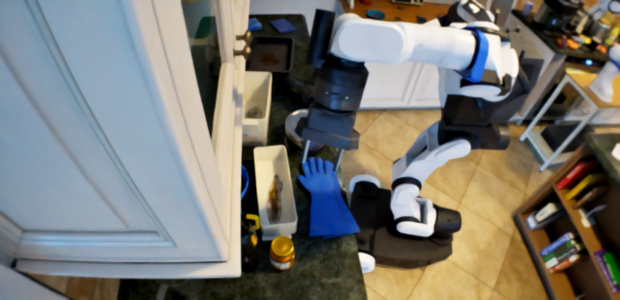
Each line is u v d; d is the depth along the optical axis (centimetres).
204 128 30.1
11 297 32.2
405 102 252.1
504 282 170.4
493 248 185.9
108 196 26.6
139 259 37.7
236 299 77.2
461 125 106.2
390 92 241.4
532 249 182.2
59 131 19.6
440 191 213.9
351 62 49.2
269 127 118.0
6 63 14.3
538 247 173.9
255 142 108.6
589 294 143.5
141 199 26.8
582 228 141.7
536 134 240.2
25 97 16.3
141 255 37.4
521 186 220.8
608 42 216.7
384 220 178.1
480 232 193.5
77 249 35.0
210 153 32.9
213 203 32.3
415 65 222.4
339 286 81.4
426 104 256.3
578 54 196.7
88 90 16.7
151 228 33.2
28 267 35.3
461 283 170.4
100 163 23.4
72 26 13.6
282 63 145.0
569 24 206.5
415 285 169.7
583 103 249.2
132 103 18.6
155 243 34.4
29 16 12.8
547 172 232.1
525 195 215.2
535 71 79.4
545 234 180.2
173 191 26.7
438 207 164.9
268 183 101.5
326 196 97.7
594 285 141.9
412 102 252.8
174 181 25.5
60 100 18.0
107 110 18.3
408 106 255.4
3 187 23.0
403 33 44.6
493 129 104.1
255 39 153.4
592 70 214.6
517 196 214.3
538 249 173.0
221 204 39.5
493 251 184.4
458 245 187.0
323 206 95.2
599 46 204.1
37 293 37.7
